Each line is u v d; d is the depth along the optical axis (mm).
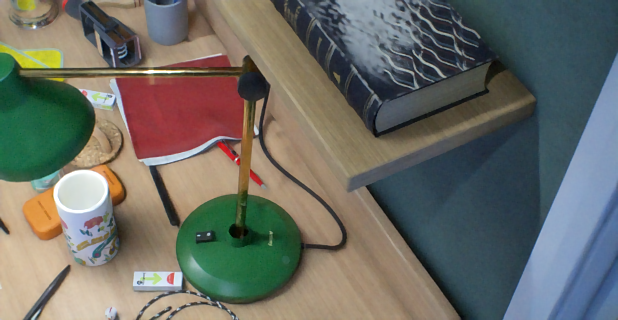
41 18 1558
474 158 1004
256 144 1424
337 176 812
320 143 820
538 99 859
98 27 1471
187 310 1234
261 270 1245
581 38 773
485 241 1049
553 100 839
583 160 808
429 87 809
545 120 861
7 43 1537
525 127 895
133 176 1373
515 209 966
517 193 951
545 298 952
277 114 1437
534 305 975
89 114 1076
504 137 935
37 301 1221
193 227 1285
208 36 1571
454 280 1158
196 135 1418
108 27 1466
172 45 1553
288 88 853
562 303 949
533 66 848
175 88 1485
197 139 1412
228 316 1231
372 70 806
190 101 1468
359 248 1310
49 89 1052
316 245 1290
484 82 870
